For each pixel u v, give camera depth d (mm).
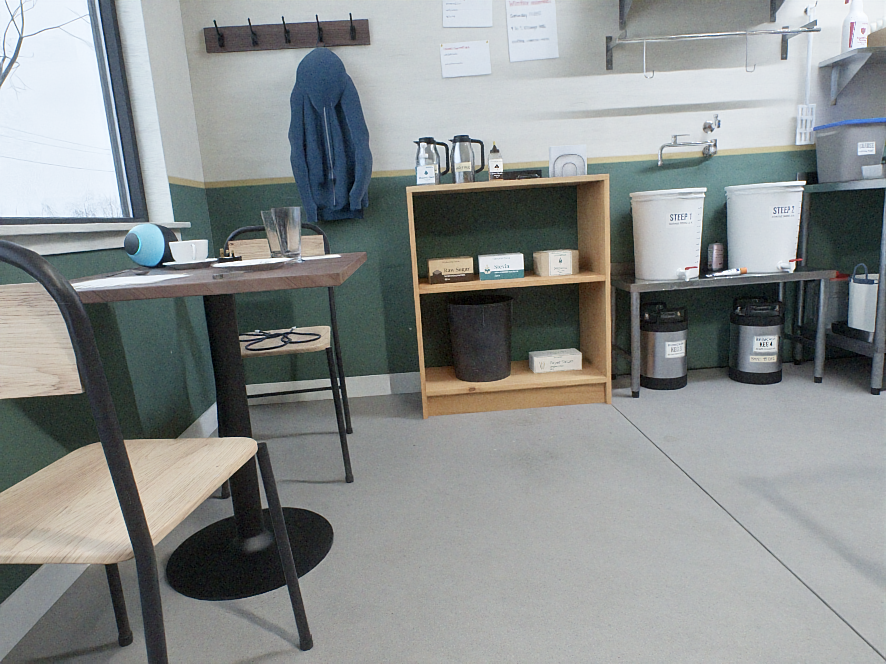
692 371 2861
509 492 1754
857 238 2800
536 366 2569
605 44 2578
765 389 2526
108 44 2073
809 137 2699
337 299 2728
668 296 2806
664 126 2657
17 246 586
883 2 2605
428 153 2449
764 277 2441
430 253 2698
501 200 2670
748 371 2604
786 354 2891
